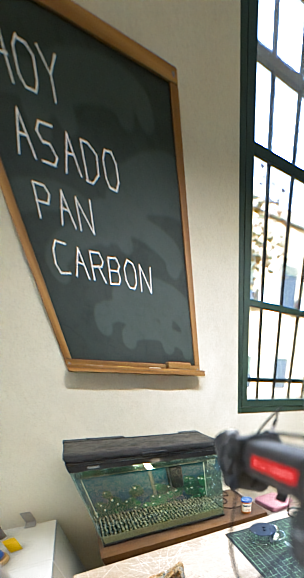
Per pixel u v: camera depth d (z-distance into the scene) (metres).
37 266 0.678
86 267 0.730
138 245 0.760
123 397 0.965
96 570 0.794
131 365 0.910
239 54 0.670
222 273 0.914
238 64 0.678
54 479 0.996
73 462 0.735
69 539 1.165
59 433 0.922
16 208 0.614
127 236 0.738
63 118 0.585
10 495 0.948
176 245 0.803
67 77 0.561
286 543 0.943
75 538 1.178
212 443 0.939
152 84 0.622
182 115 0.676
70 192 0.646
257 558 0.862
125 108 0.621
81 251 0.708
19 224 0.628
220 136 0.732
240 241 0.894
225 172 0.777
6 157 0.575
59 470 0.988
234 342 1.068
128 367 0.869
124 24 0.566
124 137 0.643
